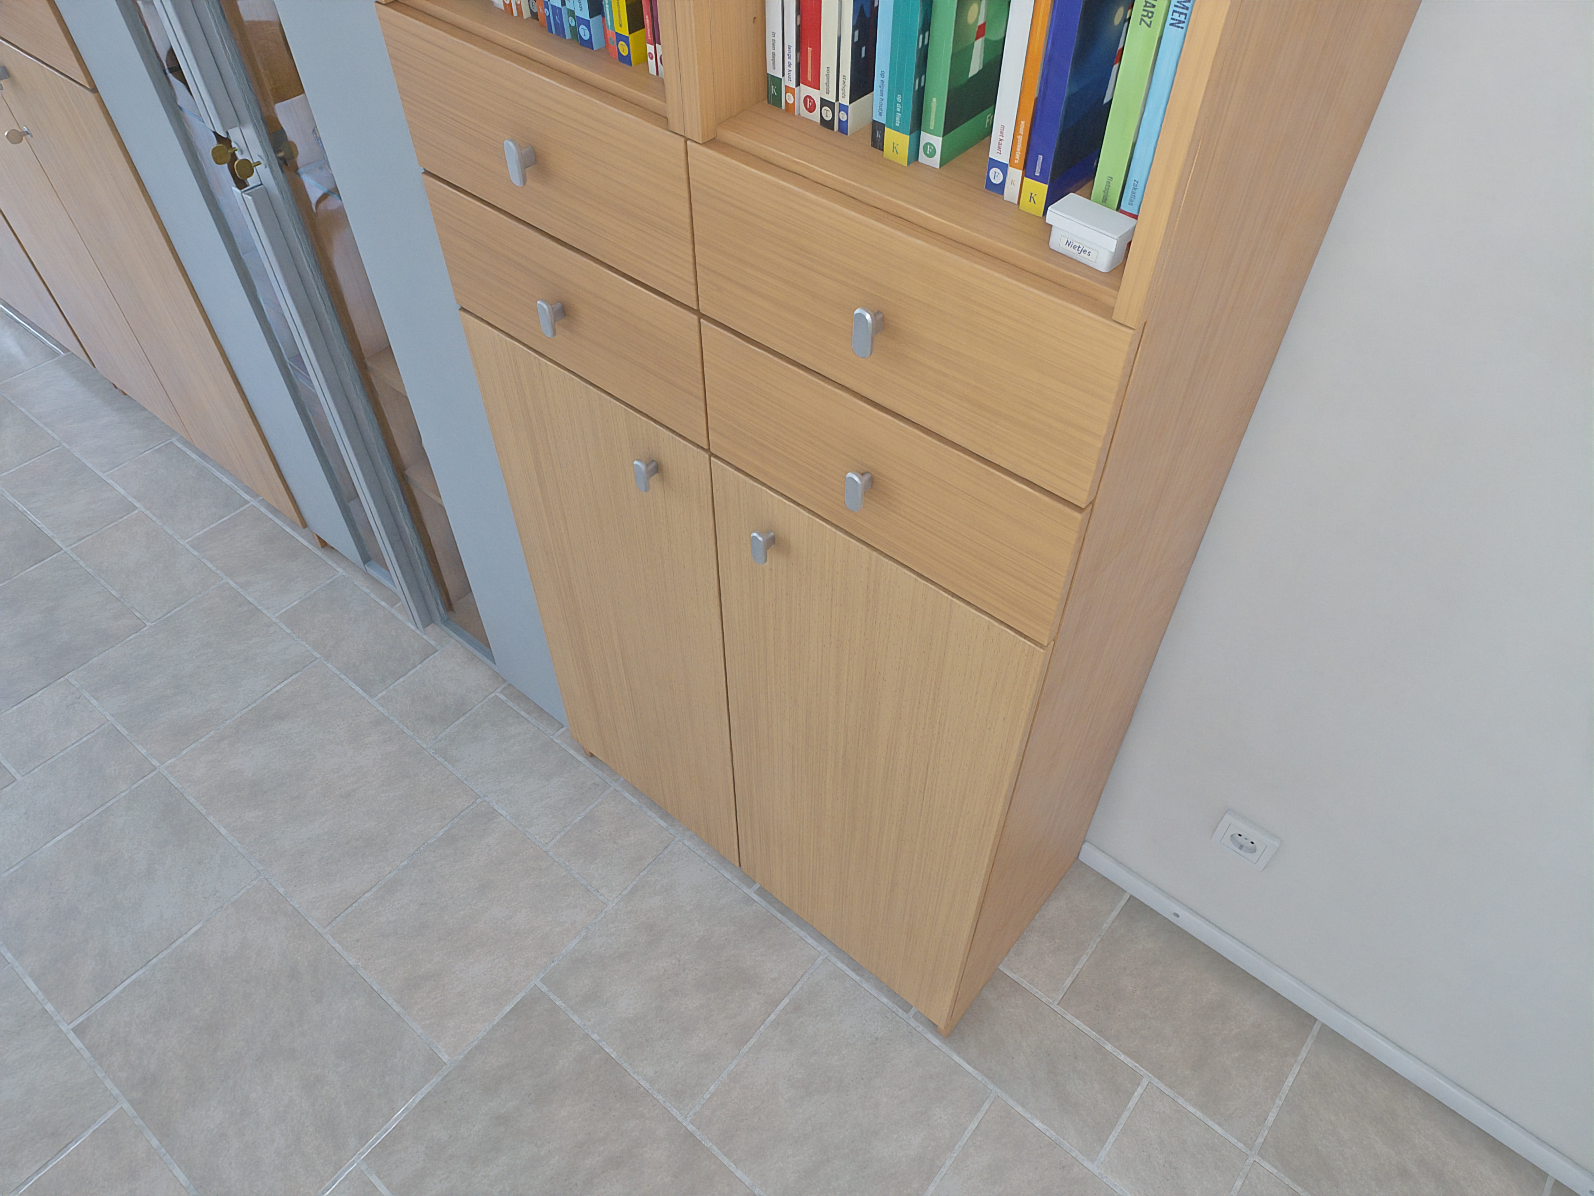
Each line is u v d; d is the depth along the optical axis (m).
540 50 0.985
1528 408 1.026
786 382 1.001
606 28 0.974
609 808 1.989
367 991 1.768
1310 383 1.146
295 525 2.456
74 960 1.802
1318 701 1.388
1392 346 1.071
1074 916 1.862
